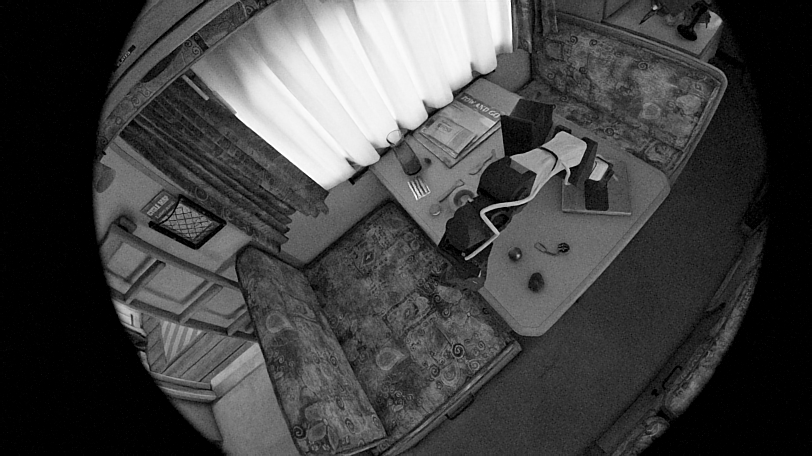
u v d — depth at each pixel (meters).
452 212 1.056
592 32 1.259
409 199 1.160
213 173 0.872
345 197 1.379
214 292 1.079
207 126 0.755
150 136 0.682
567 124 1.133
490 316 1.104
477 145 1.204
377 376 1.071
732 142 1.546
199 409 1.491
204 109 0.722
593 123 1.404
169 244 0.969
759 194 1.148
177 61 0.583
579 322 1.344
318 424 0.728
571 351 1.288
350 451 0.732
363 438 0.831
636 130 1.314
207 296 1.074
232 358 1.755
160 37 0.472
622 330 1.265
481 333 1.067
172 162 0.733
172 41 0.473
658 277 1.332
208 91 0.781
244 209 0.950
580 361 1.253
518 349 1.226
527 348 1.352
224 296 1.257
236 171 0.913
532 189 0.507
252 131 0.871
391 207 1.513
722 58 1.879
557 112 1.515
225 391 1.632
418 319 1.160
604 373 1.196
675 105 1.070
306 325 1.051
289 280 1.221
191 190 0.798
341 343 1.184
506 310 0.842
